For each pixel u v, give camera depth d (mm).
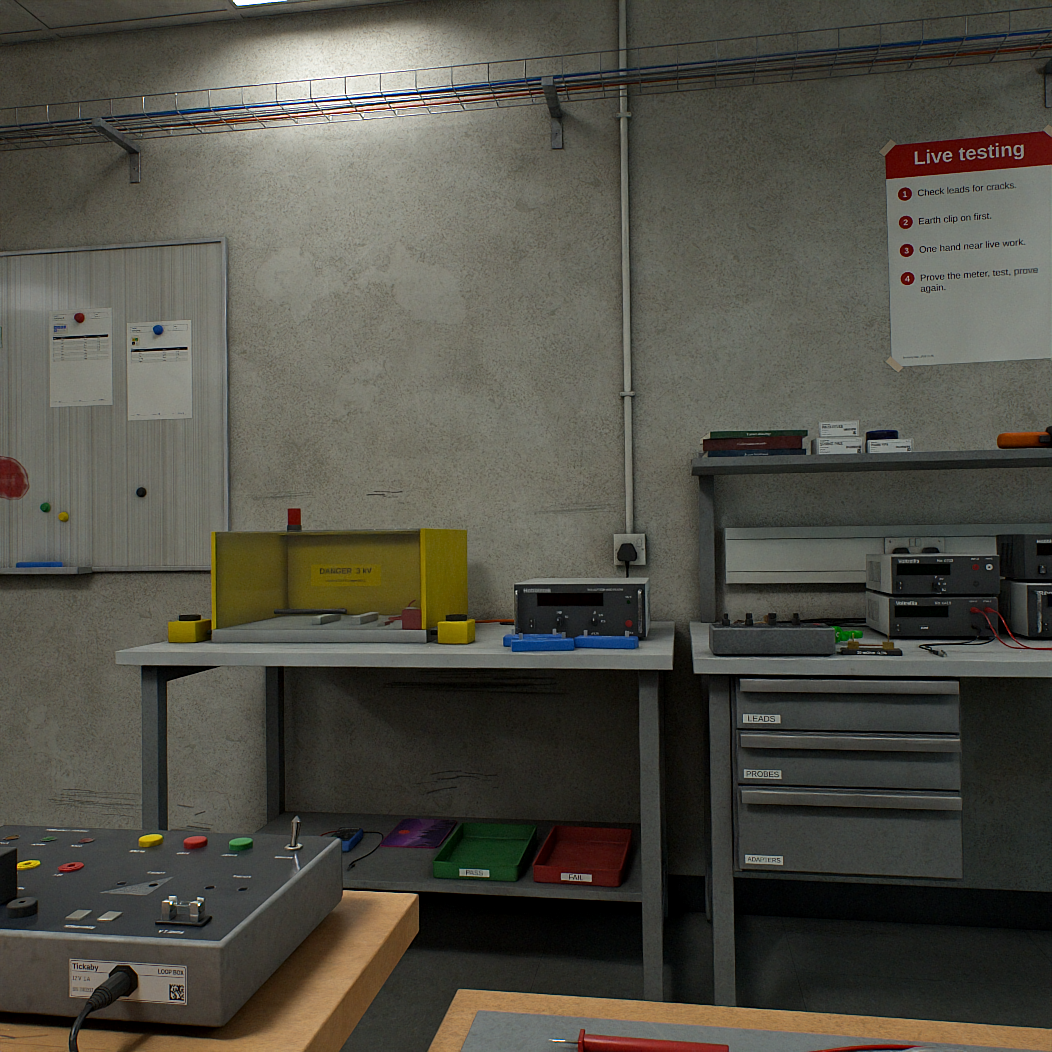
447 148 2716
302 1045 433
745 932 2444
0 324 2926
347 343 2759
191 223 2842
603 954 2326
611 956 2314
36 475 2901
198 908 460
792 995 2108
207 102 2838
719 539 2580
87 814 2879
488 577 2684
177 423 2827
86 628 2886
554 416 2658
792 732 1790
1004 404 2465
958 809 1716
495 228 2690
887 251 2516
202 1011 438
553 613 2128
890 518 2508
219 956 437
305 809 2766
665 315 2610
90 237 2896
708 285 2592
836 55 2395
